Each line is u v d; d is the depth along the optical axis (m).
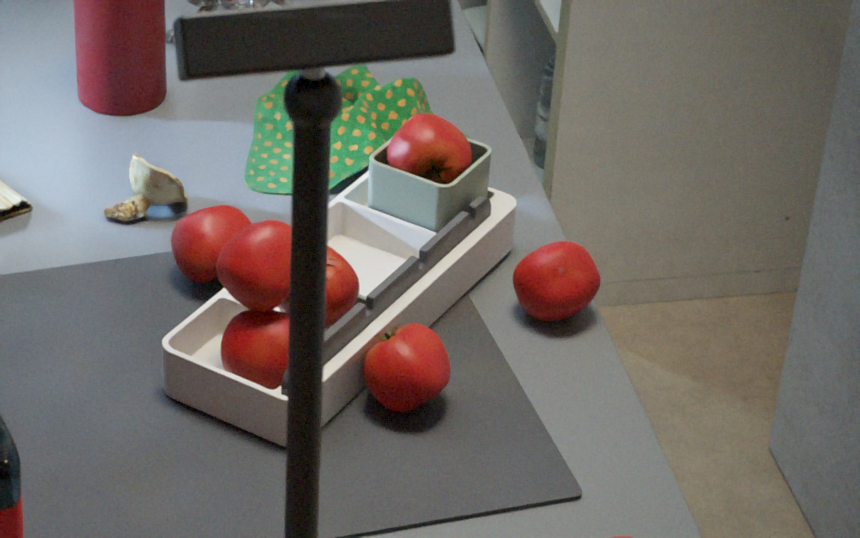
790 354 2.584
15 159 1.824
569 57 2.681
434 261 1.630
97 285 1.675
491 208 1.697
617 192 2.814
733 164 2.818
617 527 1.469
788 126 2.797
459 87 1.938
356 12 0.977
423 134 1.656
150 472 1.498
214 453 1.516
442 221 1.663
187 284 1.678
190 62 0.963
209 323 1.591
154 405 1.557
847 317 2.404
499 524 1.469
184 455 1.514
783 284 2.951
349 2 0.976
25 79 1.931
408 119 1.834
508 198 1.709
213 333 1.601
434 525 1.467
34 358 1.599
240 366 1.522
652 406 2.752
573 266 1.624
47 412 1.548
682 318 2.906
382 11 0.979
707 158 2.806
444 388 1.581
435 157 1.656
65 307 1.651
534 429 1.546
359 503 1.477
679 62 2.712
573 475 1.506
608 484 1.505
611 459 1.527
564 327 1.651
